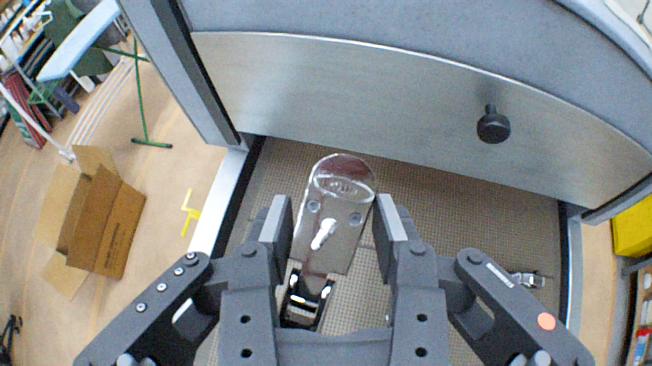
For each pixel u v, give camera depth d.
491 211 0.429
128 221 1.236
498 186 0.448
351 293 0.382
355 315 0.369
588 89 0.169
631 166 0.206
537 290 0.366
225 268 0.083
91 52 1.150
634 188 0.230
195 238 0.406
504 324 0.058
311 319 0.109
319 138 0.366
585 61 0.147
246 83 0.292
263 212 0.114
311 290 0.101
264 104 0.322
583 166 0.253
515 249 0.399
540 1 0.127
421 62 0.214
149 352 0.054
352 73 0.247
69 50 0.720
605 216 0.343
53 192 1.060
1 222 1.290
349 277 0.392
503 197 0.439
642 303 0.779
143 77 1.832
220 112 0.349
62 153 1.337
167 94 1.722
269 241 0.090
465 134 0.282
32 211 1.346
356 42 0.213
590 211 0.340
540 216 0.421
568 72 0.167
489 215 0.426
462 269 0.074
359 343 0.055
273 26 0.220
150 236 1.289
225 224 0.434
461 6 0.160
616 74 0.135
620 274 1.079
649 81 0.107
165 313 0.060
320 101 0.296
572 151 0.241
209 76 0.298
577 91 0.178
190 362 0.356
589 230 1.236
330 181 0.114
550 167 0.281
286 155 0.480
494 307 0.061
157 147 1.527
